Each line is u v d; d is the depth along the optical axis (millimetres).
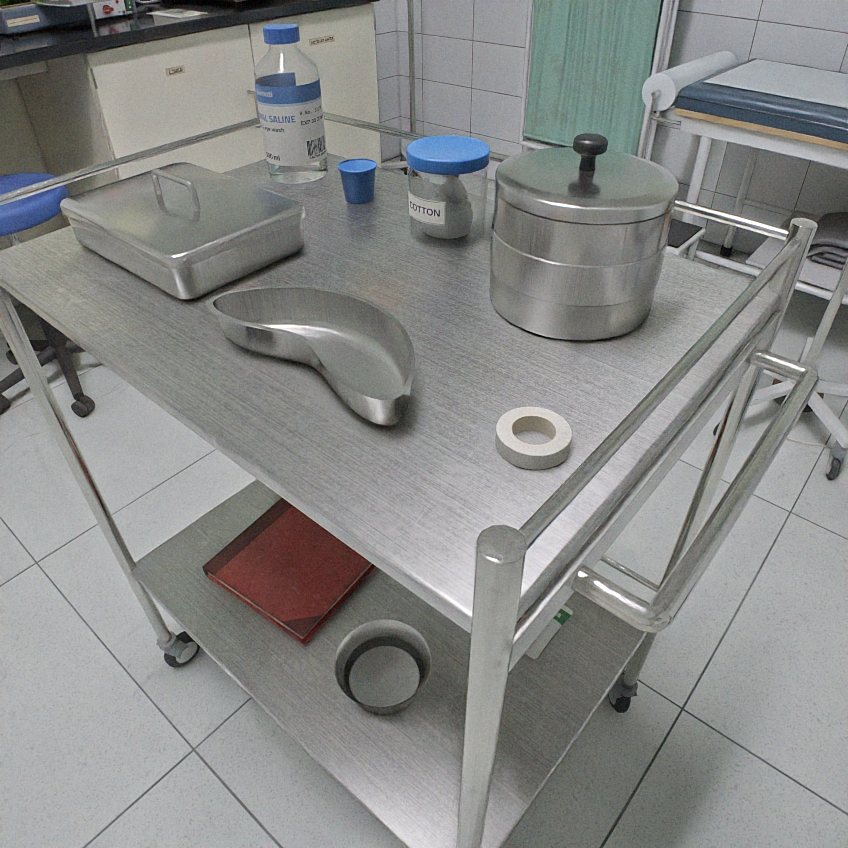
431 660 861
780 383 1631
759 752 1040
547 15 2254
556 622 897
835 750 1036
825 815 959
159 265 550
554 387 464
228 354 501
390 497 383
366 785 738
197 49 1751
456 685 833
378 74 3042
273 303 520
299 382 472
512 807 717
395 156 3370
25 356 716
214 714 1104
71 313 554
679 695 1122
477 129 3005
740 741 1055
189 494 1513
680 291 572
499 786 735
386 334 487
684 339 512
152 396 472
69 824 961
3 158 1958
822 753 1034
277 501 1057
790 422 470
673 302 557
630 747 1054
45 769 1026
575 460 406
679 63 2285
